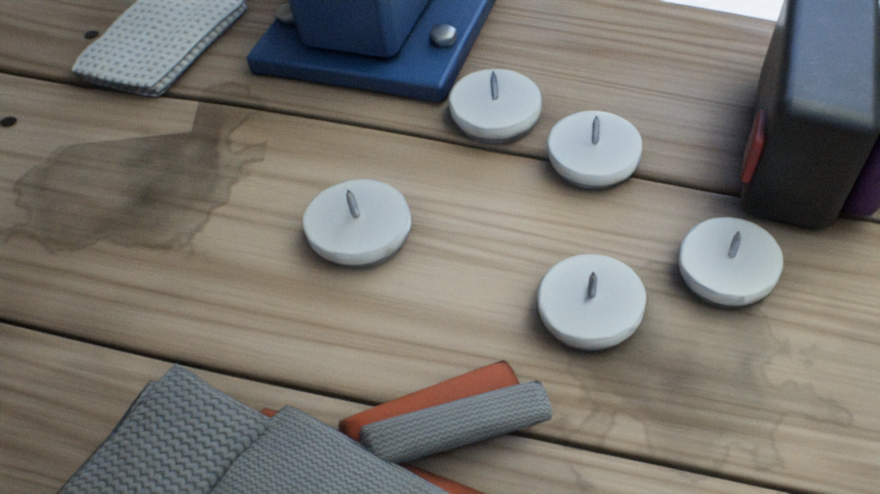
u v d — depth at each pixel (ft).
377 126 1.424
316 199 1.257
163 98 1.438
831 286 1.275
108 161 1.344
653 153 1.416
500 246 1.282
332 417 1.097
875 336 1.226
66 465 1.032
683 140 1.439
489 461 1.074
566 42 1.574
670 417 1.128
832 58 1.198
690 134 1.448
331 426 1.090
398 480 0.979
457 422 1.022
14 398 1.081
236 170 1.343
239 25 1.562
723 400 1.149
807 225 1.317
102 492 0.945
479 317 1.204
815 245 1.321
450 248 1.274
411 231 1.289
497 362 1.139
